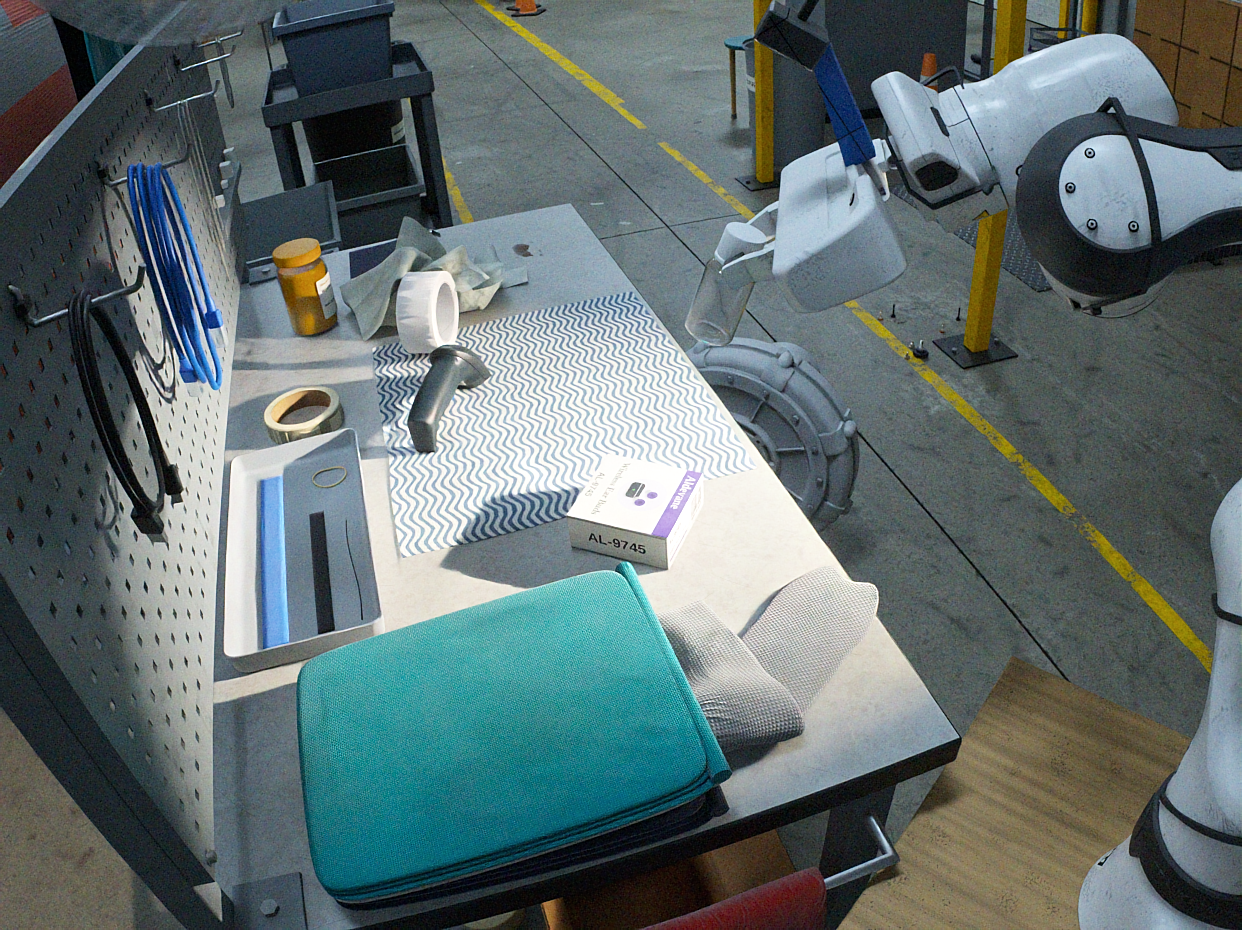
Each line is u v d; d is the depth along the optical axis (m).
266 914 0.598
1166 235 0.411
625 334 1.217
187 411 0.811
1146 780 0.717
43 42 0.680
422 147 3.450
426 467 1.019
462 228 1.553
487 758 0.649
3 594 0.379
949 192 0.538
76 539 0.478
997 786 0.737
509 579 0.872
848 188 0.582
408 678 0.715
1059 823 0.699
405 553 0.909
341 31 2.665
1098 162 0.417
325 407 1.136
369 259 1.481
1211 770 0.480
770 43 0.531
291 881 0.625
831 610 0.797
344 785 0.641
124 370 0.528
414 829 0.608
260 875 0.634
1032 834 0.696
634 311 1.265
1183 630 1.861
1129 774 0.725
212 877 0.544
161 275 0.663
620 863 0.638
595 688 0.688
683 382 1.115
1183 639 1.841
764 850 1.144
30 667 0.407
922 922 0.649
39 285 0.488
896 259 0.537
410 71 3.080
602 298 1.302
